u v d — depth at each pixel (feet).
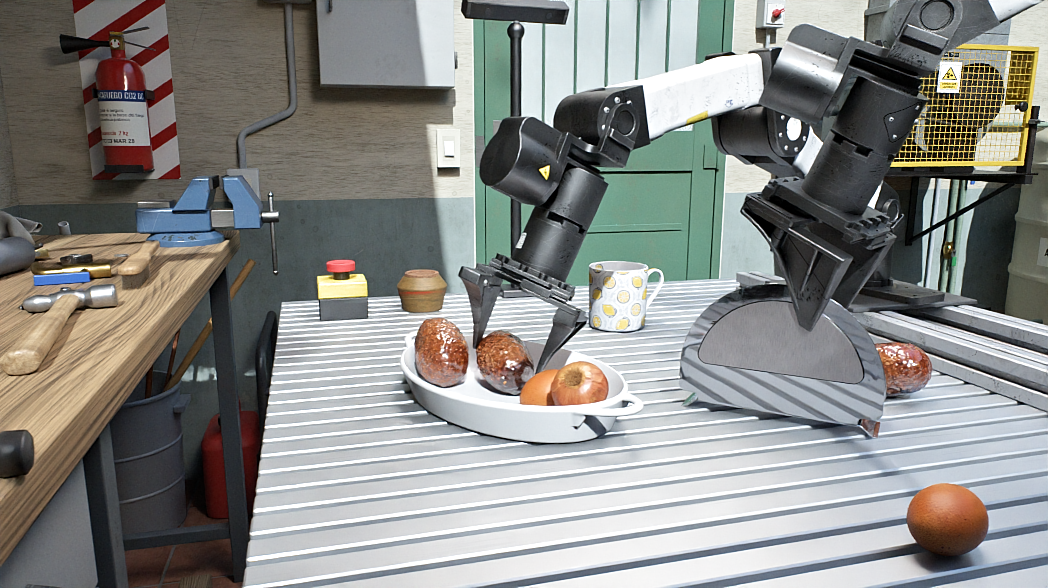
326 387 2.616
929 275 9.953
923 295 3.255
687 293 4.197
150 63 7.238
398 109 7.907
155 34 7.200
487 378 2.486
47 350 2.446
